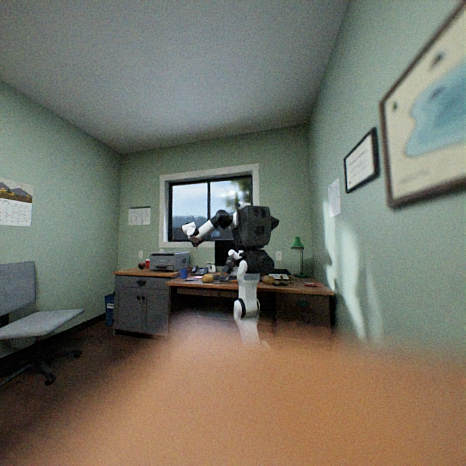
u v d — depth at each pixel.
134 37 1.217
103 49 1.290
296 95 1.709
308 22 1.142
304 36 1.219
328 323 1.281
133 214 2.655
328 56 1.352
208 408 0.078
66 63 1.388
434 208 0.550
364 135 0.918
